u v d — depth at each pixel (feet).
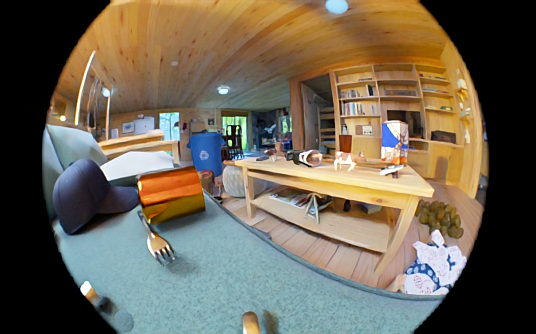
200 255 0.350
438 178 2.391
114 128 8.117
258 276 0.285
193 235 0.453
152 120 10.200
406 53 2.485
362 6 1.360
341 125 6.971
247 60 6.665
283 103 17.798
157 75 5.621
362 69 5.069
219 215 0.630
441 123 2.291
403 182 0.846
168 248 0.340
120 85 4.287
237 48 5.286
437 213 0.956
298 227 2.550
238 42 4.768
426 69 1.888
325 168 1.717
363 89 5.745
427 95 2.582
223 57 5.957
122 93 5.314
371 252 1.415
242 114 20.440
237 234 0.482
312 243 2.018
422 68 2.077
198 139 6.149
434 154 2.557
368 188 1.175
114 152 1.758
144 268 0.218
